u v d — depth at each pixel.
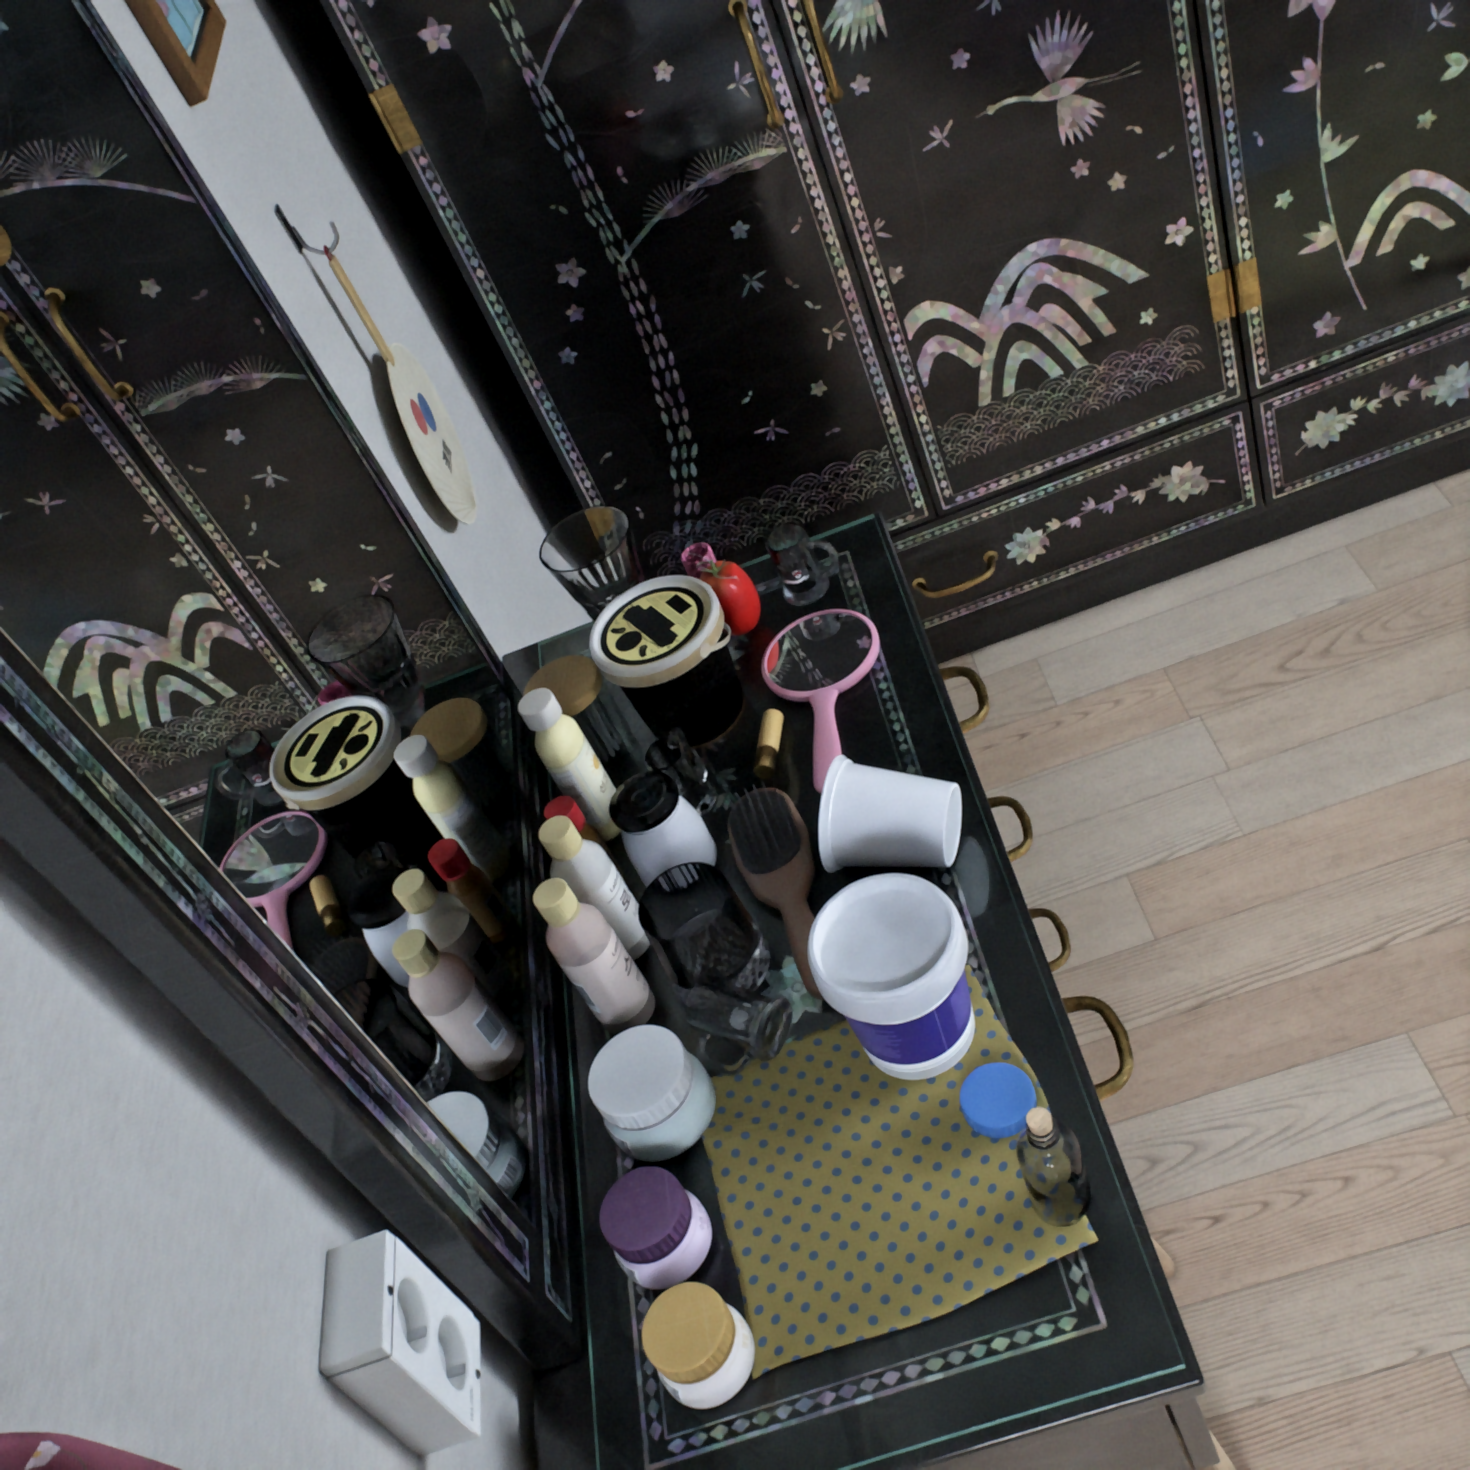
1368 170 2.001
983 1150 1.092
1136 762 2.215
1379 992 1.858
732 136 1.858
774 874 1.307
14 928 0.738
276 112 1.646
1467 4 1.886
